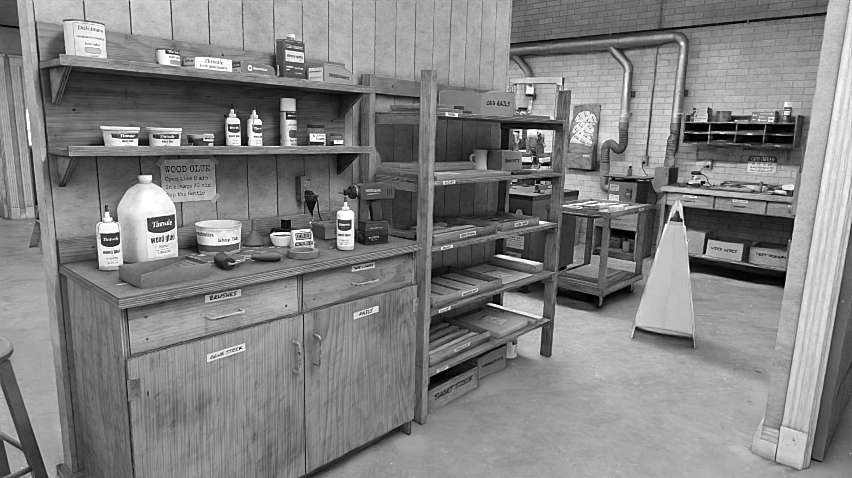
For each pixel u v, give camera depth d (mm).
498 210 3605
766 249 5279
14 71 7431
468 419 2703
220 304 1756
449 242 2639
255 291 1842
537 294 4851
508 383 3106
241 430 1859
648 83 6414
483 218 3252
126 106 1917
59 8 1747
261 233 2373
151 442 1637
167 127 2028
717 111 5774
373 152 2672
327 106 2534
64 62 1599
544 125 3286
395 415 2426
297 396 2012
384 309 2278
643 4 6348
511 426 2650
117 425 1666
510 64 7621
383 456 2375
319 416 2104
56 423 2558
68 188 1837
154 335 1616
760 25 5608
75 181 1849
